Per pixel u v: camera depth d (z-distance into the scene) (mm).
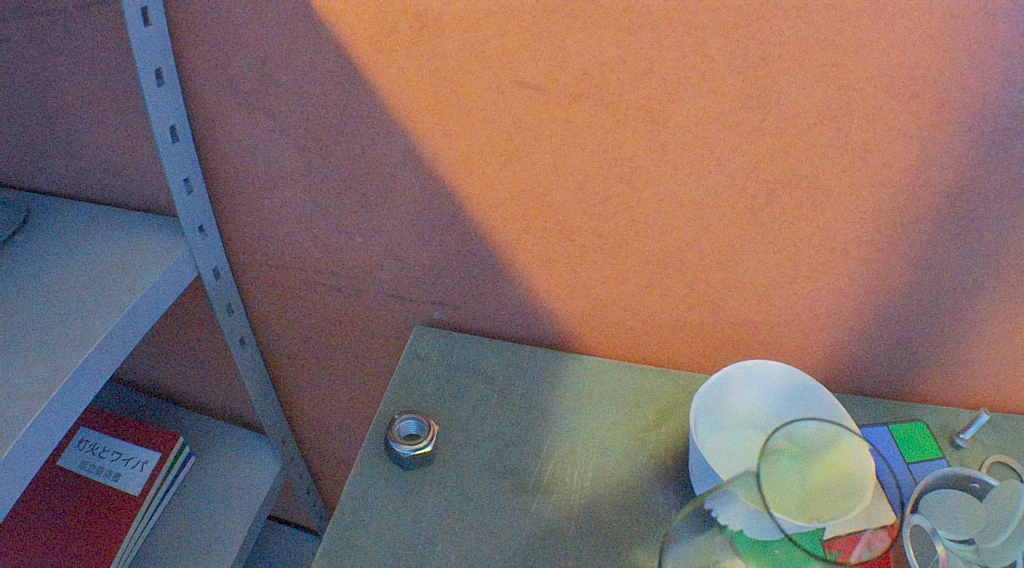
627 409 424
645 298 434
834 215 350
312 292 512
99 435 620
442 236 436
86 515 526
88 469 576
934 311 378
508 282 453
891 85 283
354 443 688
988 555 261
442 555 321
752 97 314
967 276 349
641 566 319
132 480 577
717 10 285
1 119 455
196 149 429
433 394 427
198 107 401
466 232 429
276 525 952
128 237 437
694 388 443
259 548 909
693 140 342
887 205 334
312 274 496
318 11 334
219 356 630
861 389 450
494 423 408
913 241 345
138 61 325
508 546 329
